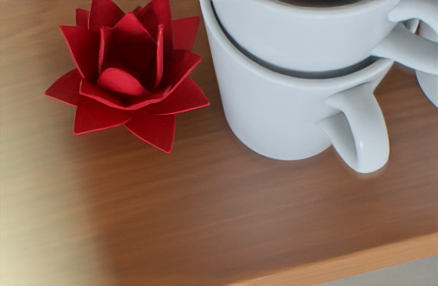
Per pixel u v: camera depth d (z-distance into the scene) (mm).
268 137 350
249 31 281
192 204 369
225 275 359
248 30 280
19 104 384
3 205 367
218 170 375
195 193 371
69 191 370
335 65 291
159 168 375
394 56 289
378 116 293
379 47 290
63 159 375
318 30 265
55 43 395
